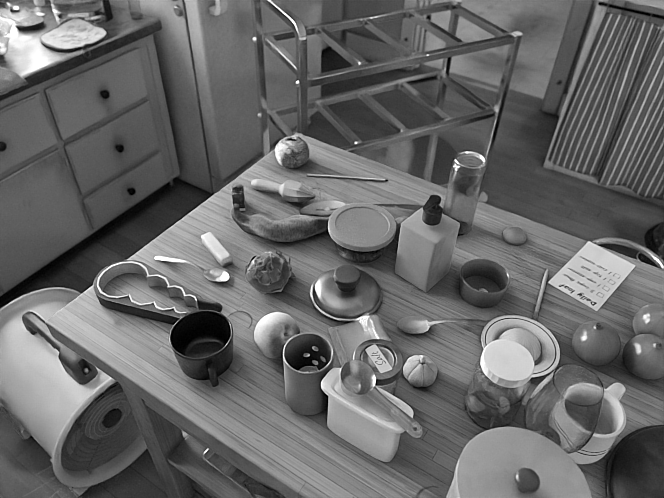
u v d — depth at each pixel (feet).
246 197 4.078
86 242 7.368
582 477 2.016
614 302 3.410
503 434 2.133
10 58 5.681
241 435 2.719
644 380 3.003
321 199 4.081
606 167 8.169
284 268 3.279
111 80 6.426
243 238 3.755
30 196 6.119
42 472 5.143
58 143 6.194
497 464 2.045
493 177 8.699
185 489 4.483
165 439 3.909
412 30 10.740
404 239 3.313
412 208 3.942
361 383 2.522
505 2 14.312
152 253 3.629
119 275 3.479
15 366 4.565
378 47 11.360
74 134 6.291
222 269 3.538
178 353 2.802
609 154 8.059
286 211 3.972
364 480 2.571
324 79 5.292
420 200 4.100
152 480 5.116
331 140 9.361
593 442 2.447
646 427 2.766
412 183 4.250
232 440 2.699
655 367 2.855
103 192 6.976
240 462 2.716
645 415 2.848
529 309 3.354
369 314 3.261
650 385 2.981
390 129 9.660
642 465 2.547
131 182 7.312
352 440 2.668
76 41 5.903
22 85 5.332
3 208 5.899
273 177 4.264
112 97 6.531
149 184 7.608
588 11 8.897
